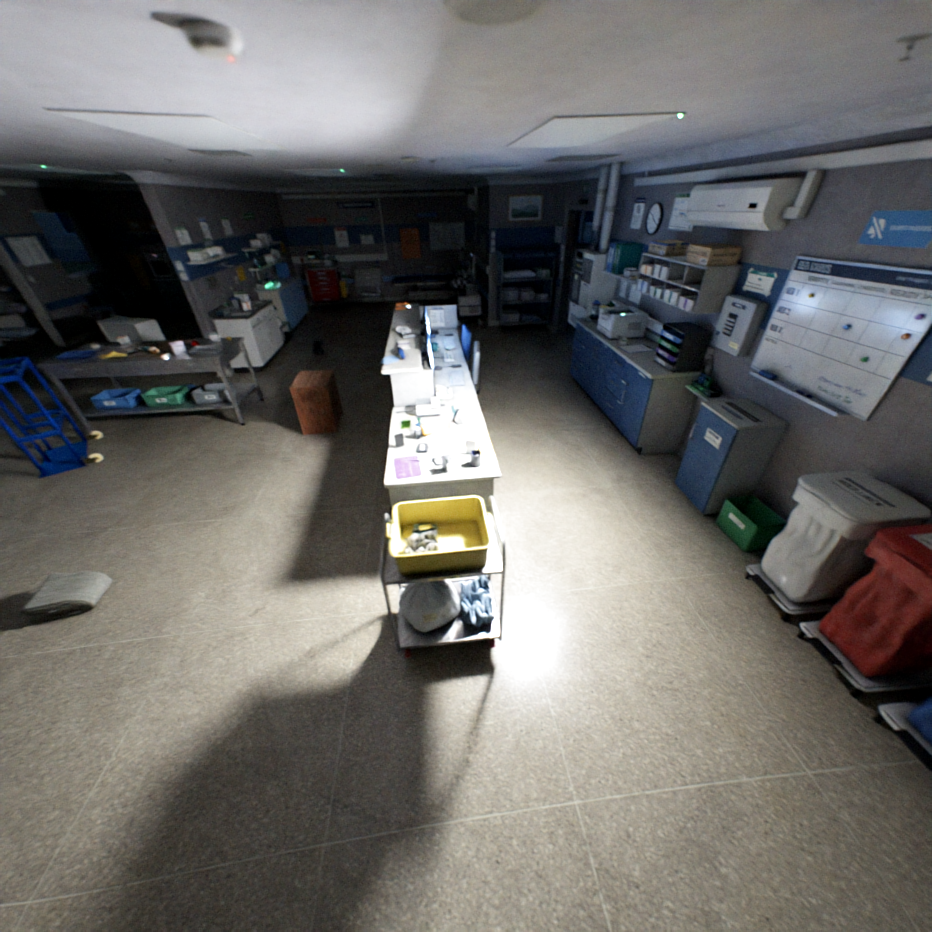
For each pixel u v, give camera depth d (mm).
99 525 3399
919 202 2080
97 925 1542
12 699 2236
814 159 2536
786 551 2438
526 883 1581
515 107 1637
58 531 3351
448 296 10813
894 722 1940
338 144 2565
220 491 3760
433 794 1809
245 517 3440
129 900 1591
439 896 1559
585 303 5624
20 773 1951
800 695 2137
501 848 1661
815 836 1692
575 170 5904
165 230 5198
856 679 2094
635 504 3466
